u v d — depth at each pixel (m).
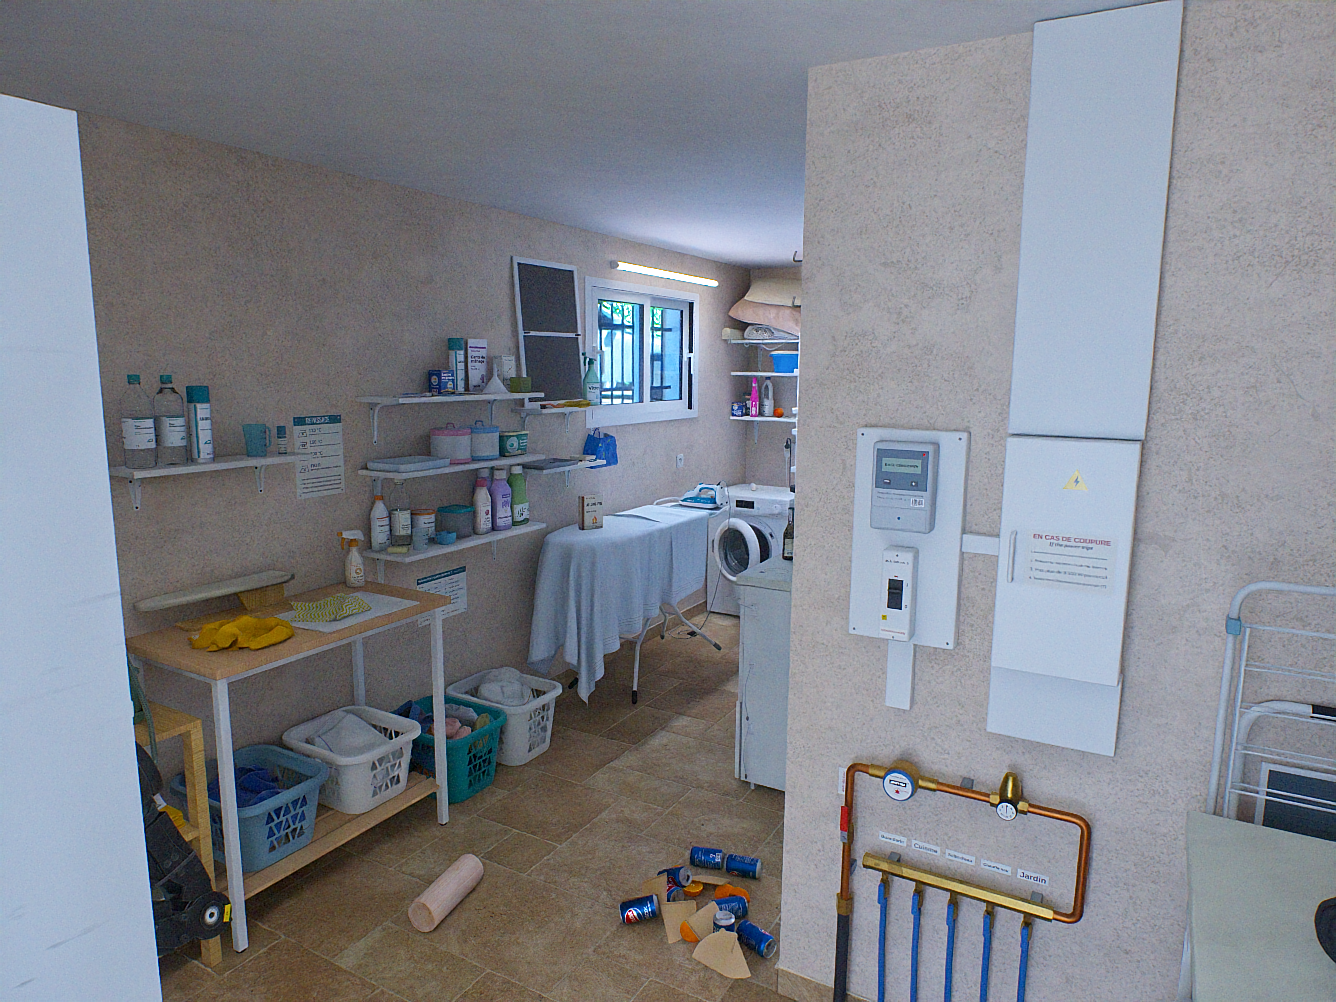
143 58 1.957
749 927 2.542
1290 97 1.565
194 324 2.704
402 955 2.496
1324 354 1.590
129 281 2.522
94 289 2.440
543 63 1.984
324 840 2.798
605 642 4.143
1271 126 1.584
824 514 2.123
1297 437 1.627
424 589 3.671
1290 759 1.541
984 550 1.914
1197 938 1.230
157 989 0.552
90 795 0.507
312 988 2.358
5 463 0.458
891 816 2.137
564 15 1.707
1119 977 1.914
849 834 2.126
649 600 4.370
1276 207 1.597
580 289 4.462
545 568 4.059
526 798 3.414
